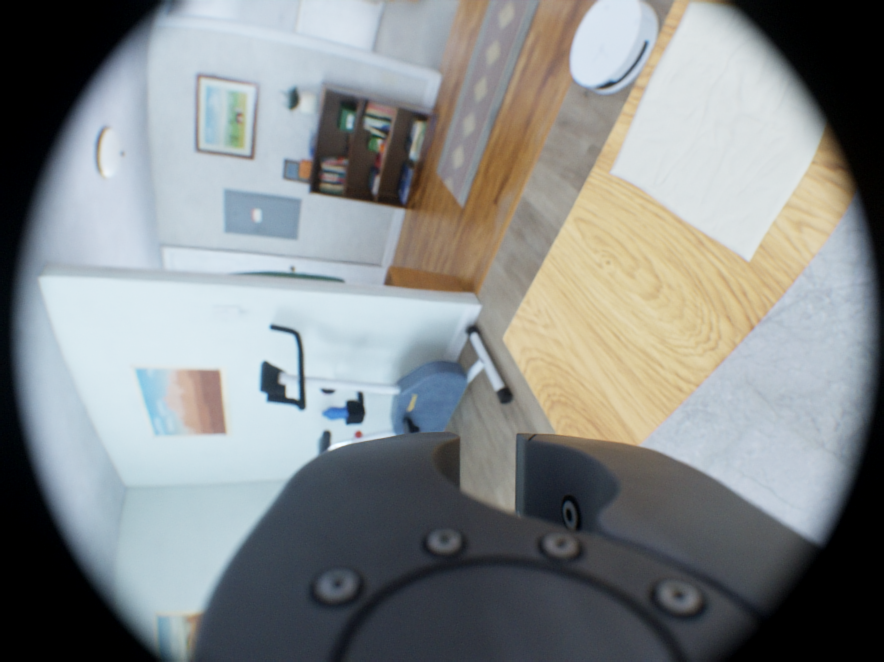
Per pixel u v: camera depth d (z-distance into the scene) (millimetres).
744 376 290
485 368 2007
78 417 1735
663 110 361
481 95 2266
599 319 441
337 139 2973
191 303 1648
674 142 352
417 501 51
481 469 2122
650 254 380
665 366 361
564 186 1582
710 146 318
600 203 443
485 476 2079
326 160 2892
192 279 1610
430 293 2120
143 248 2703
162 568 2110
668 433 352
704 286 326
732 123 297
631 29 1132
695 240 335
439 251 2782
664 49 355
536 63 1764
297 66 2552
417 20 3523
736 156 296
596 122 1414
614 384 417
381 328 2094
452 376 1954
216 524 2438
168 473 2413
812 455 237
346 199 3356
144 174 2553
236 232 3246
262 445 2493
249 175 2965
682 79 339
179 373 1884
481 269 2204
